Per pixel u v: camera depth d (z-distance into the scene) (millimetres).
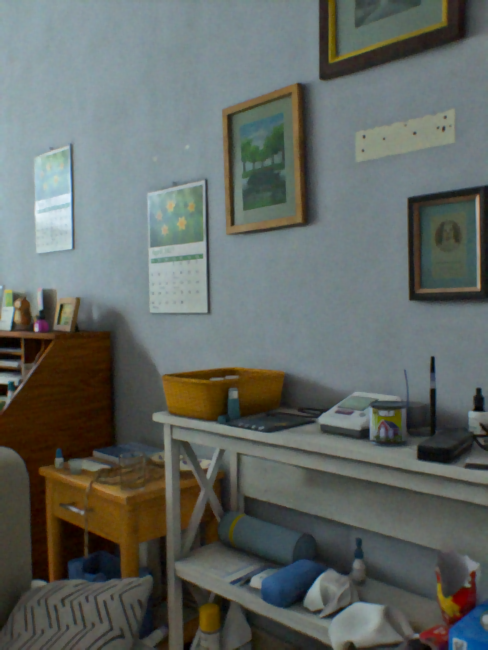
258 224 1854
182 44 2103
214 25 1994
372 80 1601
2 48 3005
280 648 1786
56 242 2699
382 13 1559
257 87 1875
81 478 1930
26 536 1140
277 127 1807
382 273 1599
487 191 1383
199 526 2112
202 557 1767
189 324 2125
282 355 1841
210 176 2029
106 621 950
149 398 2292
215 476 1858
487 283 1385
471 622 1244
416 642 1292
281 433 1455
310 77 1737
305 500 1739
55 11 2659
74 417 2311
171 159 2162
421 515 1493
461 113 1441
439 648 1239
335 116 1683
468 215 1423
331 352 1718
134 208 2318
